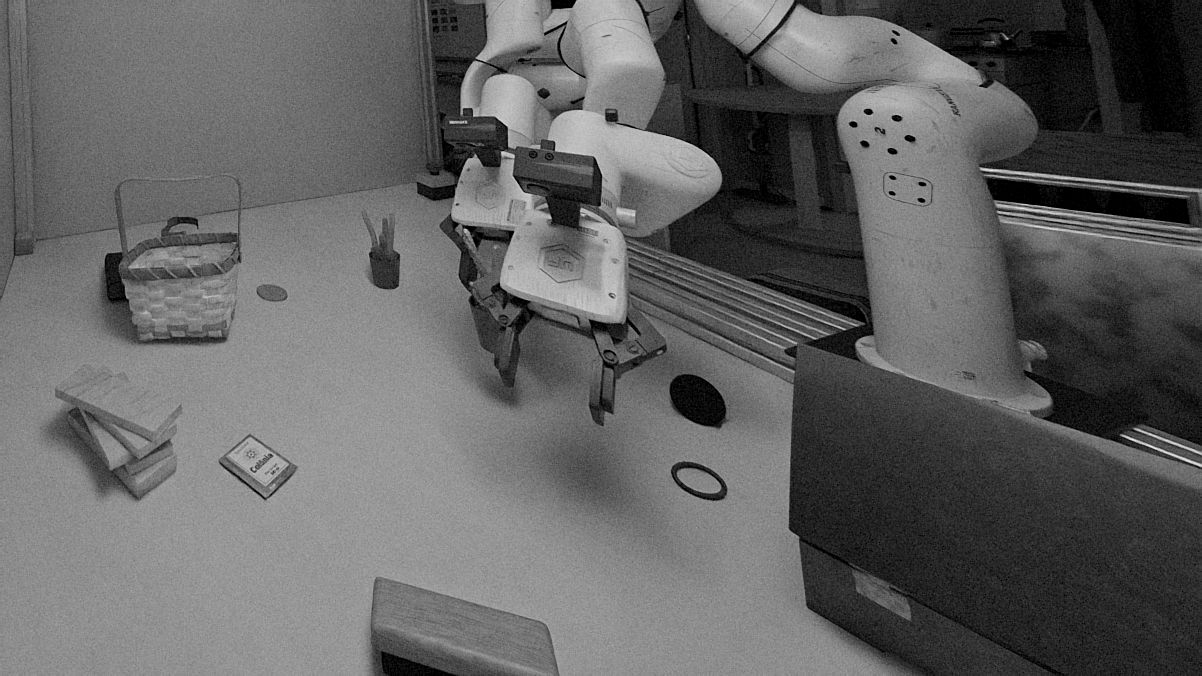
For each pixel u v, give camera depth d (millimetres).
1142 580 305
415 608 390
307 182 1438
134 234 1254
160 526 506
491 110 782
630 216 538
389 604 393
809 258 2733
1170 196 936
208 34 1396
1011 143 558
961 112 546
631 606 415
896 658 373
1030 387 539
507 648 362
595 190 480
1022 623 322
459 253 1050
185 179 861
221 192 1376
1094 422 504
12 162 1204
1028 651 317
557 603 420
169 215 1338
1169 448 479
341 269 1012
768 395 626
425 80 1509
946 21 4453
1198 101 2222
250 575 456
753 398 623
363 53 1509
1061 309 1000
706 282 809
